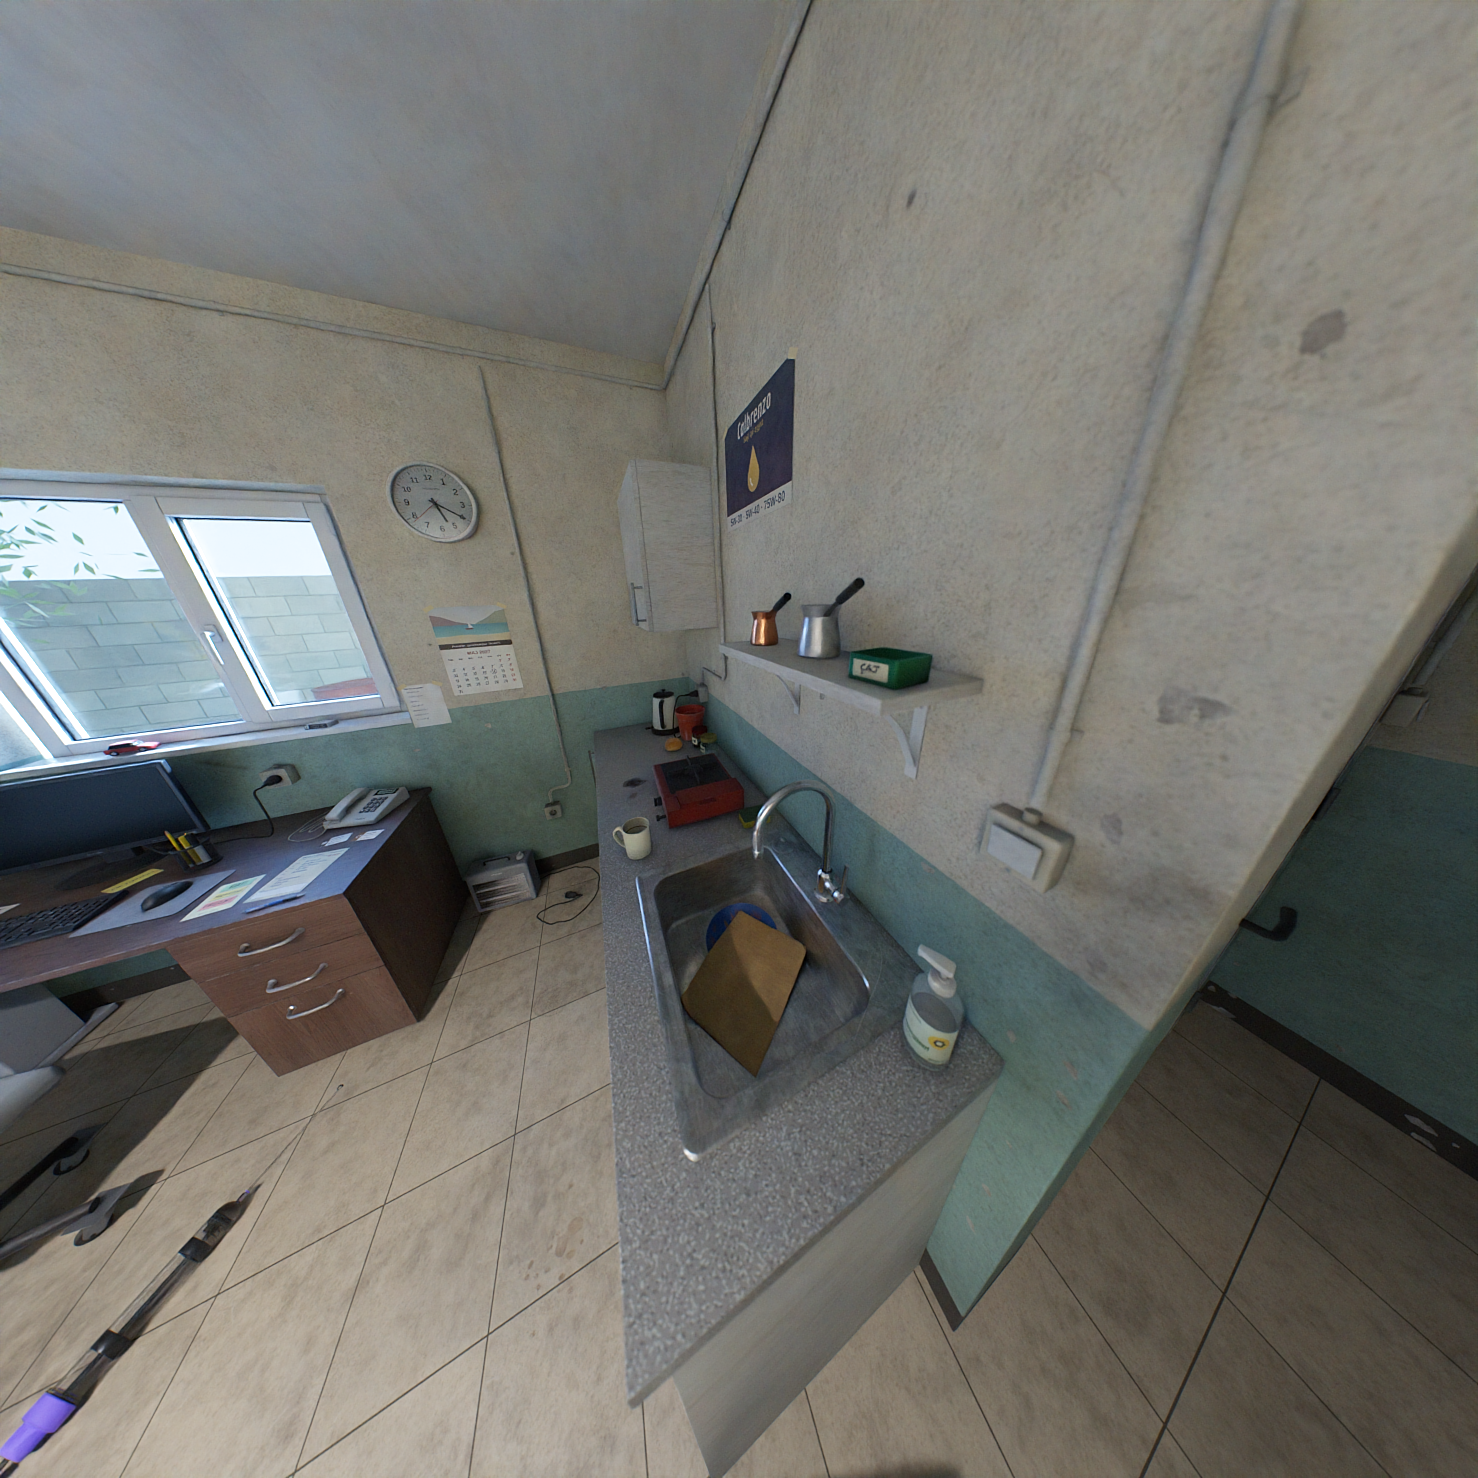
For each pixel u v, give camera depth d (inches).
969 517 17.78
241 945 39.79
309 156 30.53
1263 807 10.88
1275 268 9.29
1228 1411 25.82
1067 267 12.98
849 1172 16.90
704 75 26.72
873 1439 25.47
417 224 36.51
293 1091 45.33
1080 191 12.34
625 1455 25.27
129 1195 37.46
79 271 37.05
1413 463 8.13
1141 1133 39.25
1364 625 8.98
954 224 16.19
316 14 23.14
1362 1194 34.67
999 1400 26.53
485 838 73.10
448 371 50.63
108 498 44.80
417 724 62.07
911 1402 26.60
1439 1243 31.92
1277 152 8.99
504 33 24.31
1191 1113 40.55
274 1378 28.21
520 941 64.75
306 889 42.52
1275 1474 23.91
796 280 26.66
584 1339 29.38
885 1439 25.45
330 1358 28.92
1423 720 34.20
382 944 47.33
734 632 50.16
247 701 55.18
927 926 24.84
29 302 36.44
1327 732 9.69
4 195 32.17
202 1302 31.46
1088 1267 31.62
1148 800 13.30
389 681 61.83
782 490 32.85
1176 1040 47.09
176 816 48.01
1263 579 10.25
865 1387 27.18
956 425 17.62
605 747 66.79
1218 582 11.01
